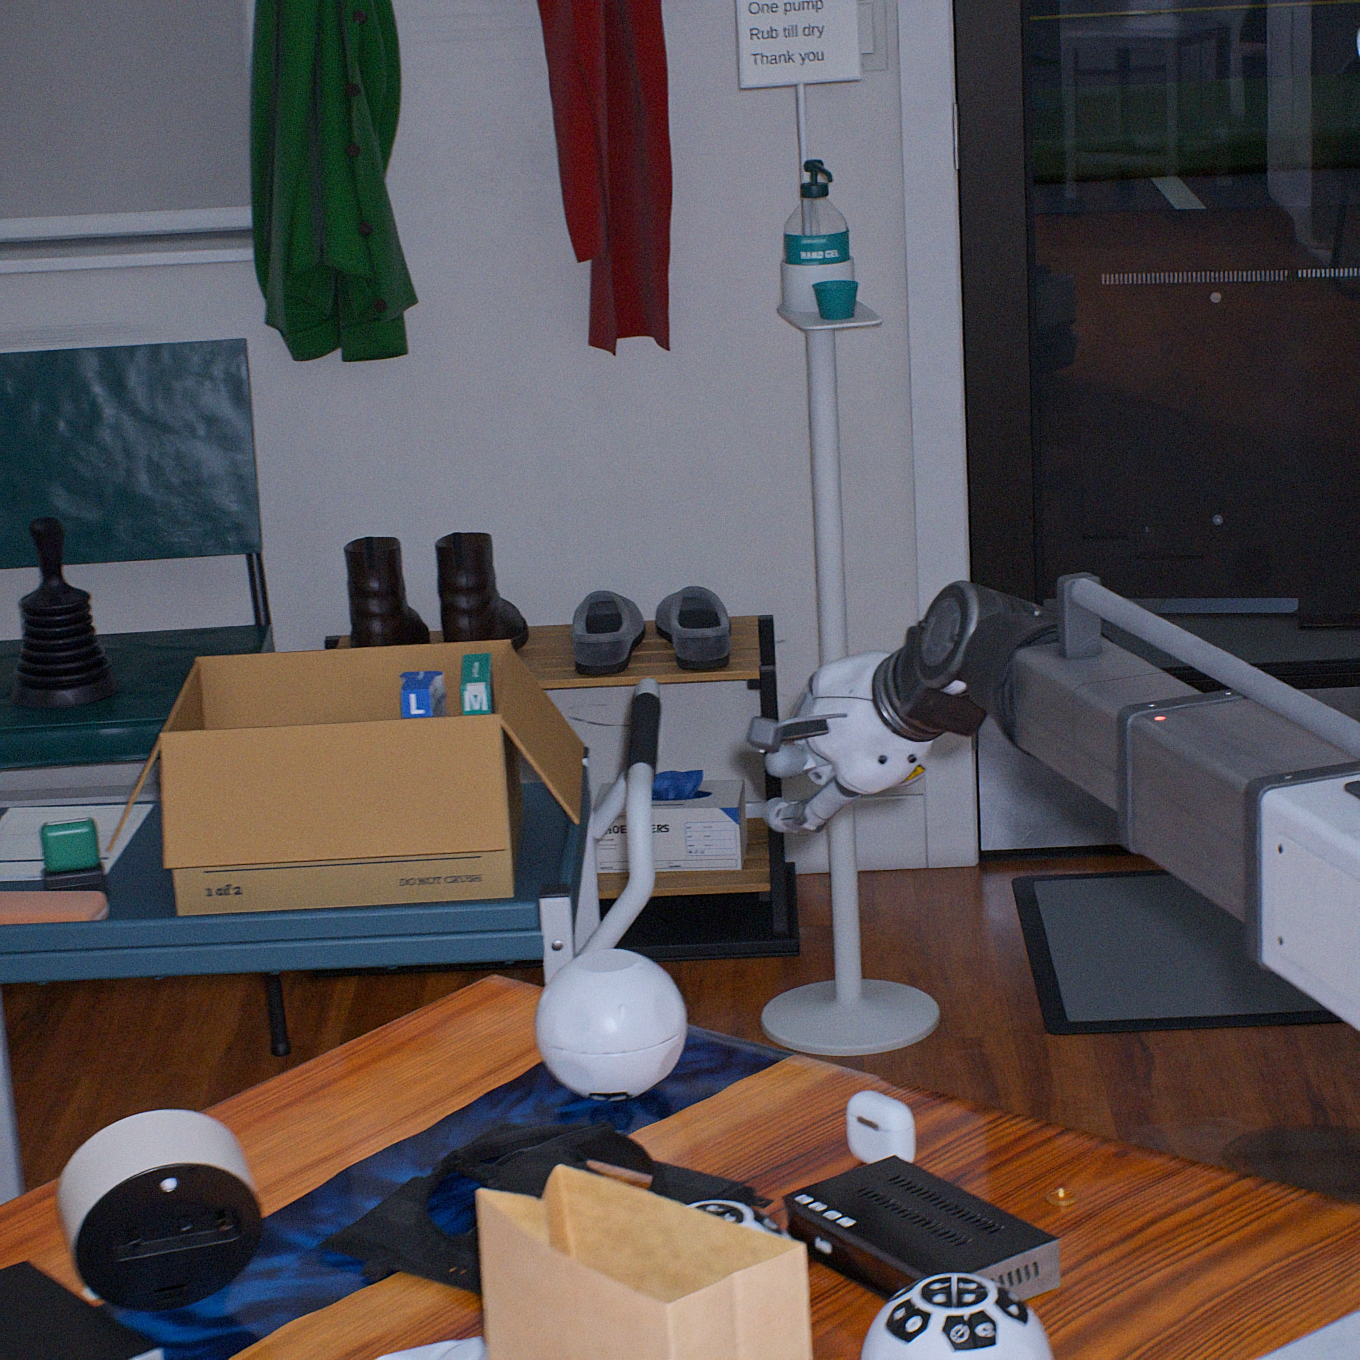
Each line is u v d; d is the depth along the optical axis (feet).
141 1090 13.766
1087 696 6.006
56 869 9.535
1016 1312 5.606
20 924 9.218
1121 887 15.382
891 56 14.784
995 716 6.332
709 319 15.130
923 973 14.542
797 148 14.905
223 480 14.830
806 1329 4.938
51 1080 13.920
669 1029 7.137
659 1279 5.150
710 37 14.772
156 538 14.854
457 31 14.781
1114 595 6.063
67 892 9.412
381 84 14.529
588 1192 5.193
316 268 14.723
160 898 9.592
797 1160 6.881
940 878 15.680
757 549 15.431
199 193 15.280
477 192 14.981
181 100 15.161
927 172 14.881
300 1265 6.539
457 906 9.172
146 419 14.776
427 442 15.310
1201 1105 13.054
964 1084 13.372
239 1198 6.292
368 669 10.039
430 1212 6.738
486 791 9.252
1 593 15.543
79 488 14.805
